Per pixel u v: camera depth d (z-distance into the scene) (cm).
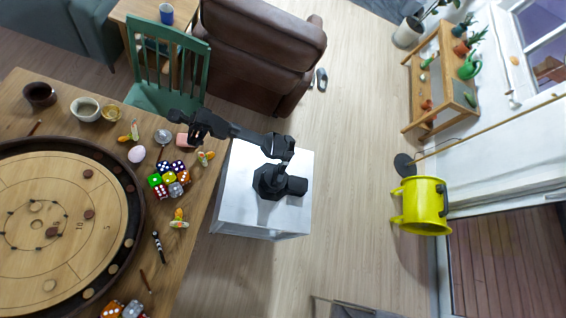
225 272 169.8
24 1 142.8
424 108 268.6
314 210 207.2
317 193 213.8
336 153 235.4
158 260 97.2
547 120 176.3
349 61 288.5
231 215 123.8
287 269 183.4
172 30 121.0
